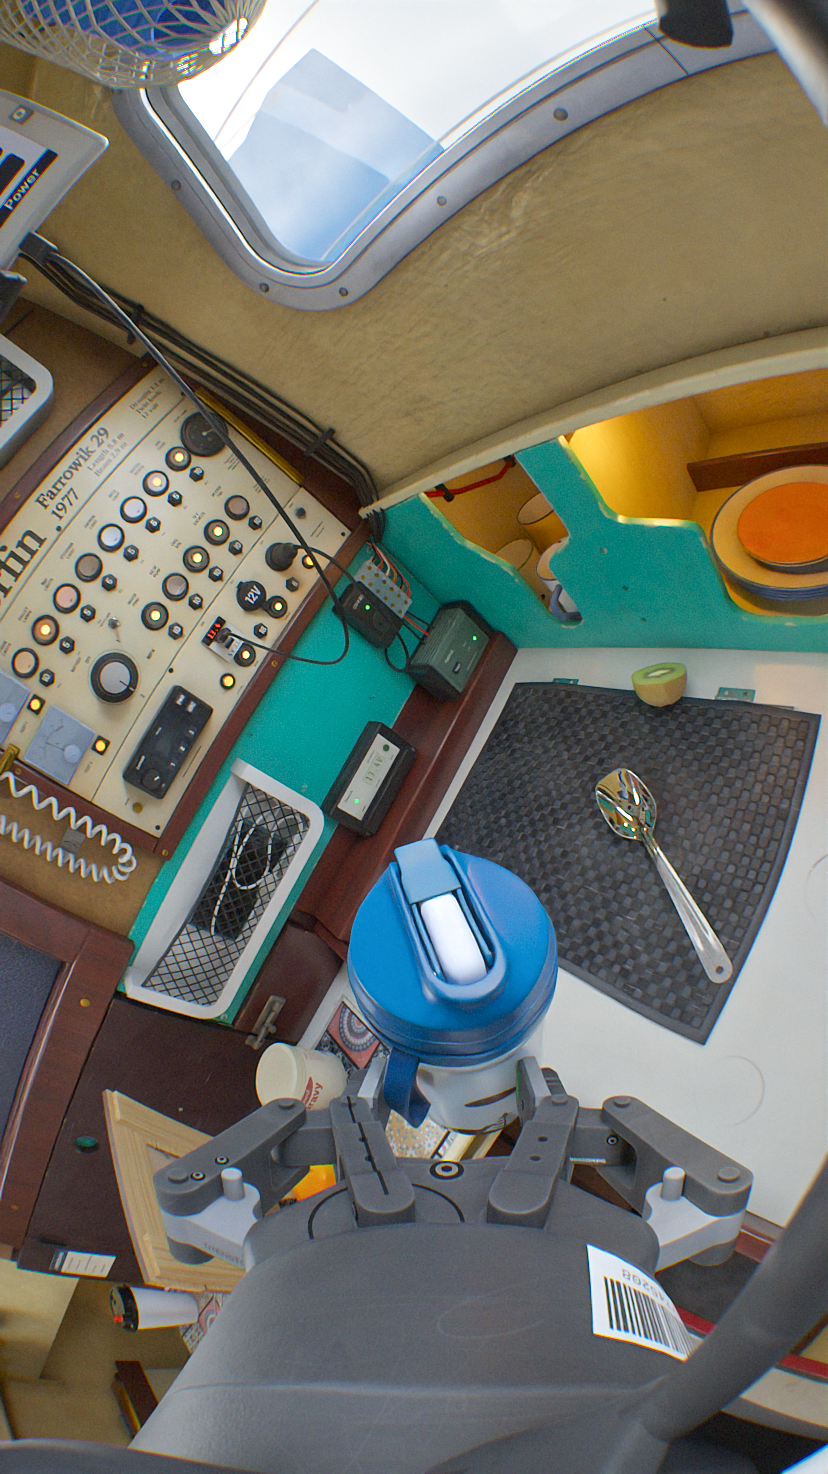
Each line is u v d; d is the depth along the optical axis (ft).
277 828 1.727
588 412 0.979
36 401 1.014
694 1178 0.223
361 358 1.153
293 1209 0.230
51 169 0.232
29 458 1.147
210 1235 0.206
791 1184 0.574
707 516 1.717
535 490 2.568
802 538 1.248
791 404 1.539
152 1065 1.572
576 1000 1.234
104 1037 1.450
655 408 1.559
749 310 0.592
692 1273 1.312
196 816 1.674
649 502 1.541
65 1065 1.325
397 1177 0.249
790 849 1.030
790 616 1.194
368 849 2.008
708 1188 0.206
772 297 0.534
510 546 2.180
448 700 2.169
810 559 1.158
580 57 0.214
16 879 1.293
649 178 0.420
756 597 1.384
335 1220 0.222
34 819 1.330
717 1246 0.179
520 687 2.091
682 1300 1.215
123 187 0.564
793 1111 0.684
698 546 1.165
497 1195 0.224
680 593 1.370
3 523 1.094
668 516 1.641
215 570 1.553
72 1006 1.358
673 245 0.539
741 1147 0.713
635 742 1.550
